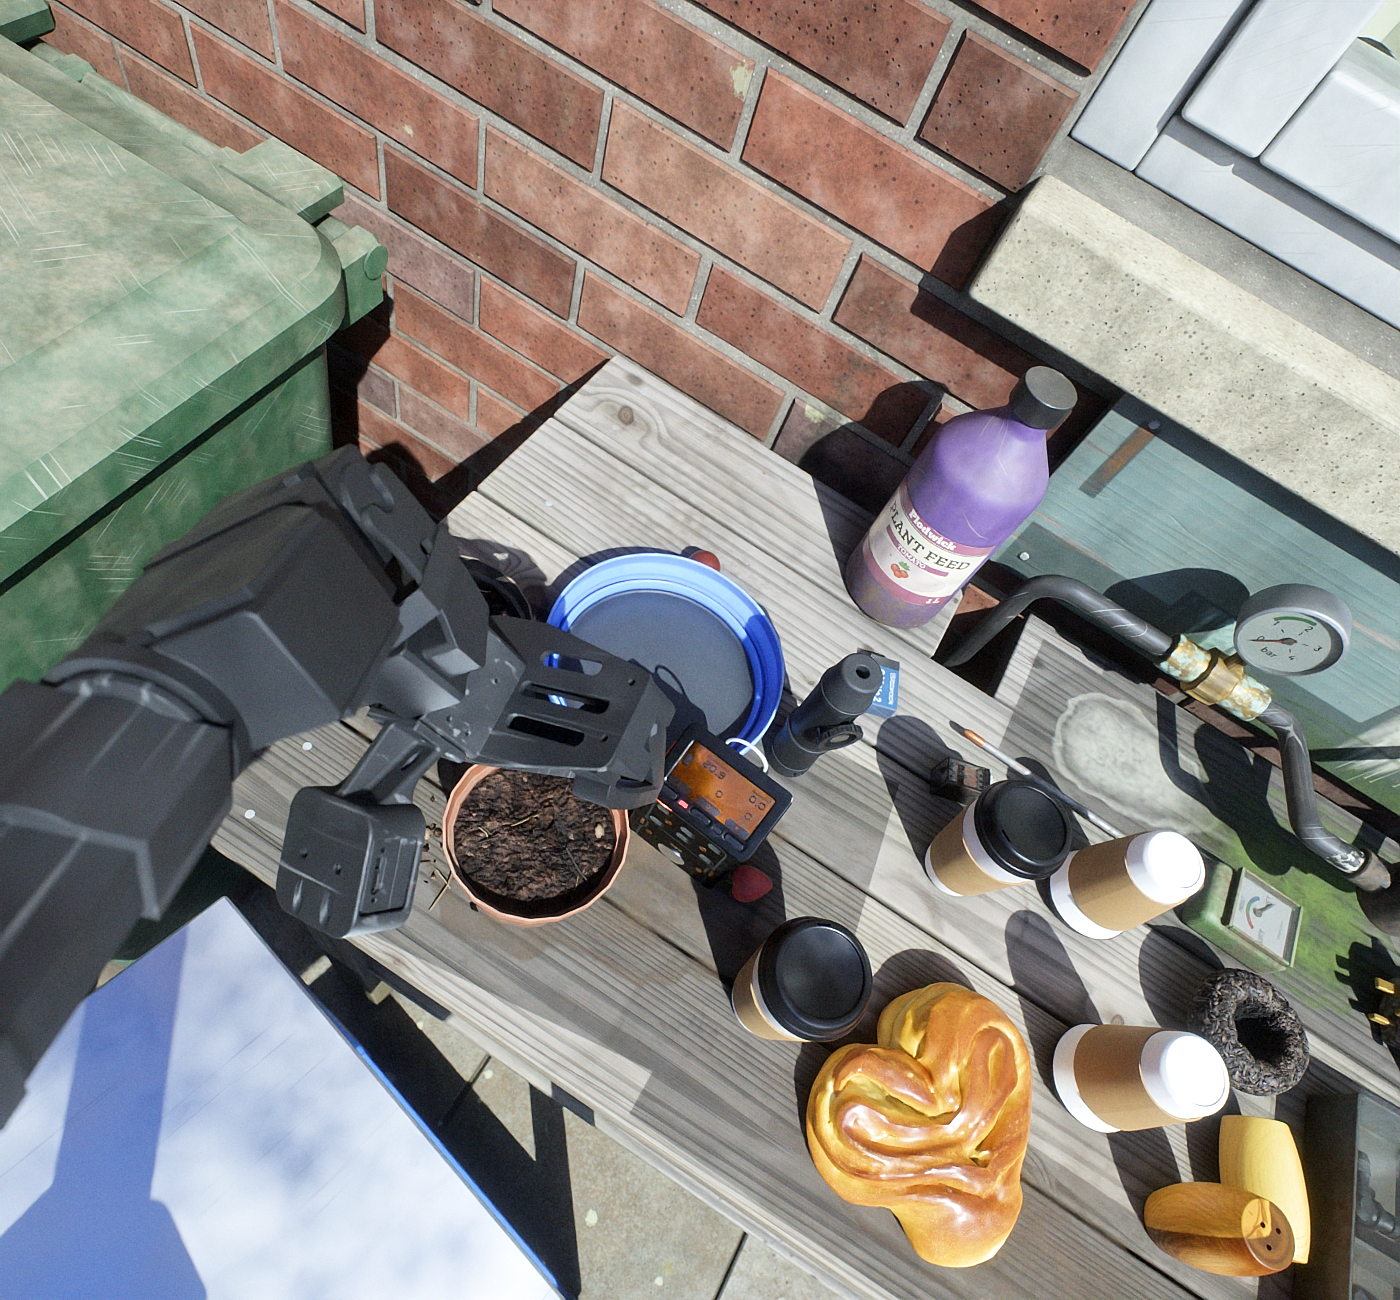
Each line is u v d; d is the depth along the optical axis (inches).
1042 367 22.11
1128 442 24.53
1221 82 20.09
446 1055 49.45
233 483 26.37
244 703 7.98
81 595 23.24
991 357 25.61
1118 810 27.61
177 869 7.38
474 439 41.55
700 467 30.15
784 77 23.06
